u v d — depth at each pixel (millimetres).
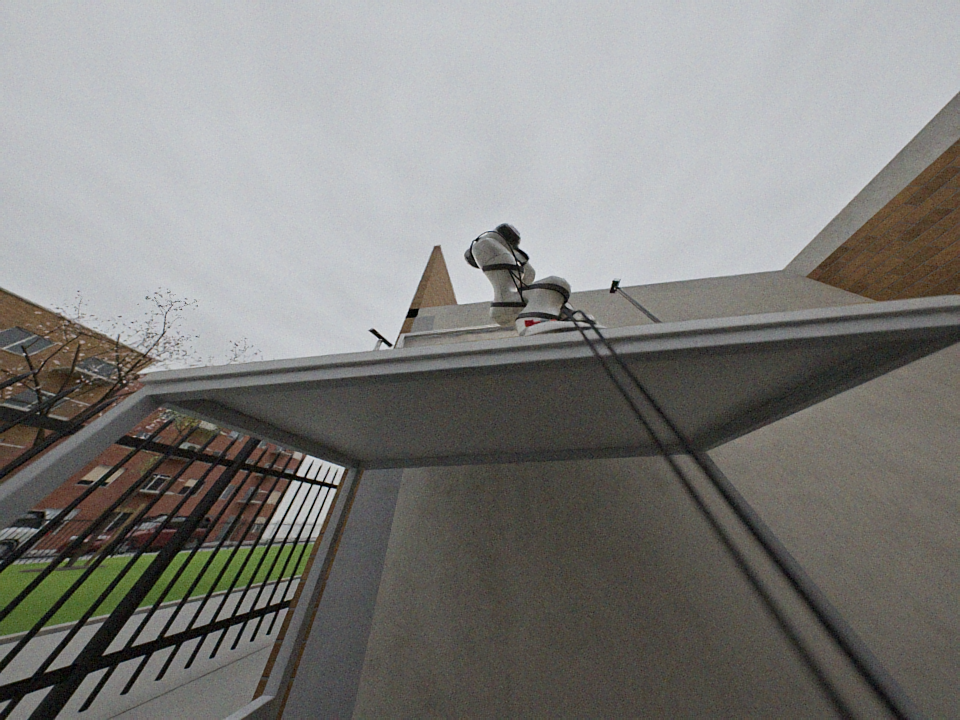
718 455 1007
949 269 1379
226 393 397
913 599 659
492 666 658
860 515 806
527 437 711
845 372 407
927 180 1401
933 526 764
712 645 641
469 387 455
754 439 1039
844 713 88
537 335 370
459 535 901
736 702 574
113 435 357
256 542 1346
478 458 857
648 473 986
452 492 1023
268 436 583
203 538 1127
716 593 711
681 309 1862
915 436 971
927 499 817
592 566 790
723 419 619
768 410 538
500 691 626
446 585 797
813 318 320
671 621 681
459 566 831
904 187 1479
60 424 816
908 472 881
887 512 803
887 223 1561
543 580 778
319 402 496
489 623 720
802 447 991
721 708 570
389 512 992
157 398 407
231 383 390
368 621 755
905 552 728
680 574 751
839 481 886
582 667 639
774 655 617
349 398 484
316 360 395
